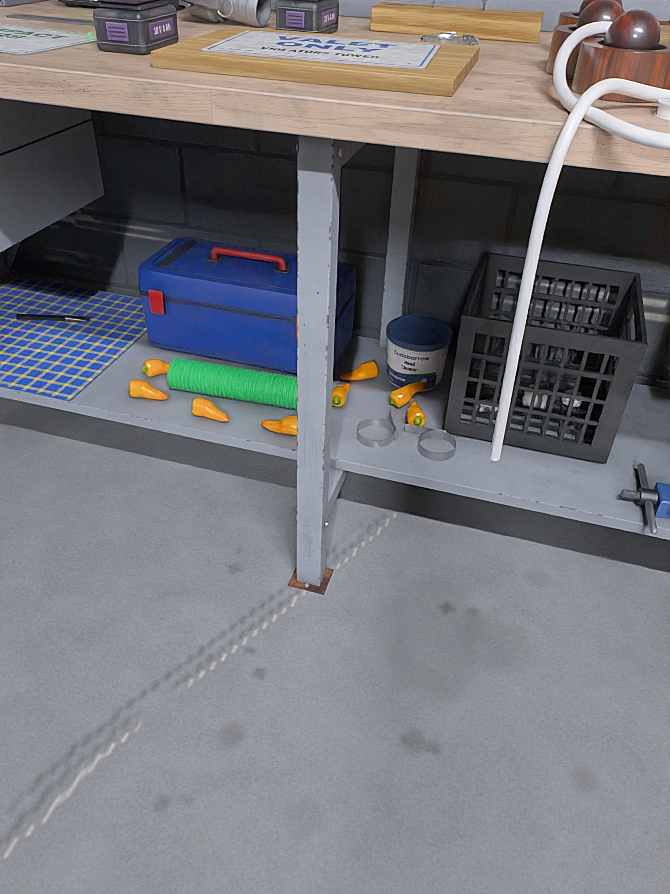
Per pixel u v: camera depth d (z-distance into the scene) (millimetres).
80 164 1530
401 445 1462
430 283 1745
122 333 1793
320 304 1043
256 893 978
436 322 1632
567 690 1250
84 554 1465
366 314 1844
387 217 1681
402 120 827
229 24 1295
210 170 1739
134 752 1131
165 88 885
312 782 1102
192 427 1485
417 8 1271
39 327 1800
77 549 1476
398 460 1421
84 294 1959
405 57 960
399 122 829
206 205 1796
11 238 1373
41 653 1271
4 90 948
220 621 1341
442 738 1168
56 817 1049
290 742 1153
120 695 1210
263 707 1201
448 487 1377
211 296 1595
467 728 1184
